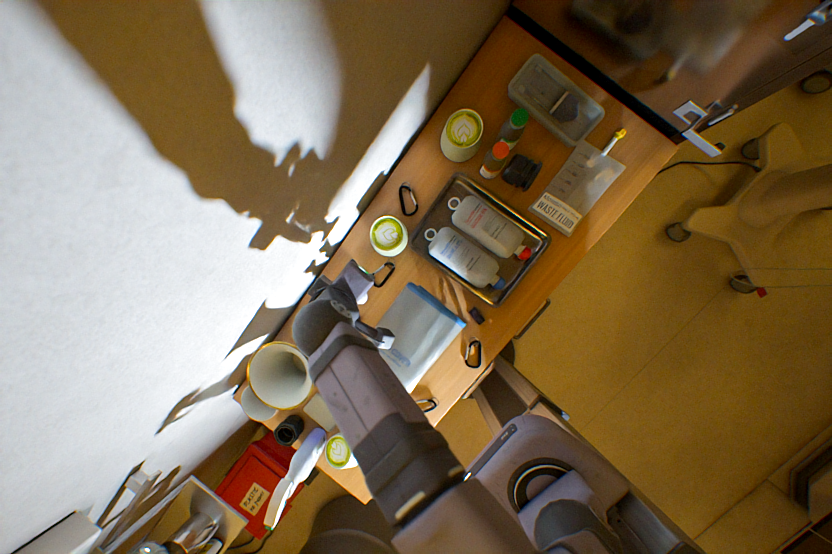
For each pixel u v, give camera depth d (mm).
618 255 1538
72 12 157
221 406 875
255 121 303
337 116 415
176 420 653
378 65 417
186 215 308
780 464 1570
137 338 369
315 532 1690
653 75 601
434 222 756
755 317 1501
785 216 1288
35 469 370
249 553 2005
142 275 311
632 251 1528
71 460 421
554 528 415
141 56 193
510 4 671
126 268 289
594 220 717
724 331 1525
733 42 483
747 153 1400
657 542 446
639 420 1625
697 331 1539
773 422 1550
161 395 519
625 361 1596
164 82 213
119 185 234
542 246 716
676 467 1633
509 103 707
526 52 691
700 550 442
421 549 200
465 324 782
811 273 1450
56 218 213
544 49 686
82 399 358
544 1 618
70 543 493
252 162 337
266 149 342
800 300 1469
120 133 211
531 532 491
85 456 445
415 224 766
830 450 1509
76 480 468
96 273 266
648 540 457
